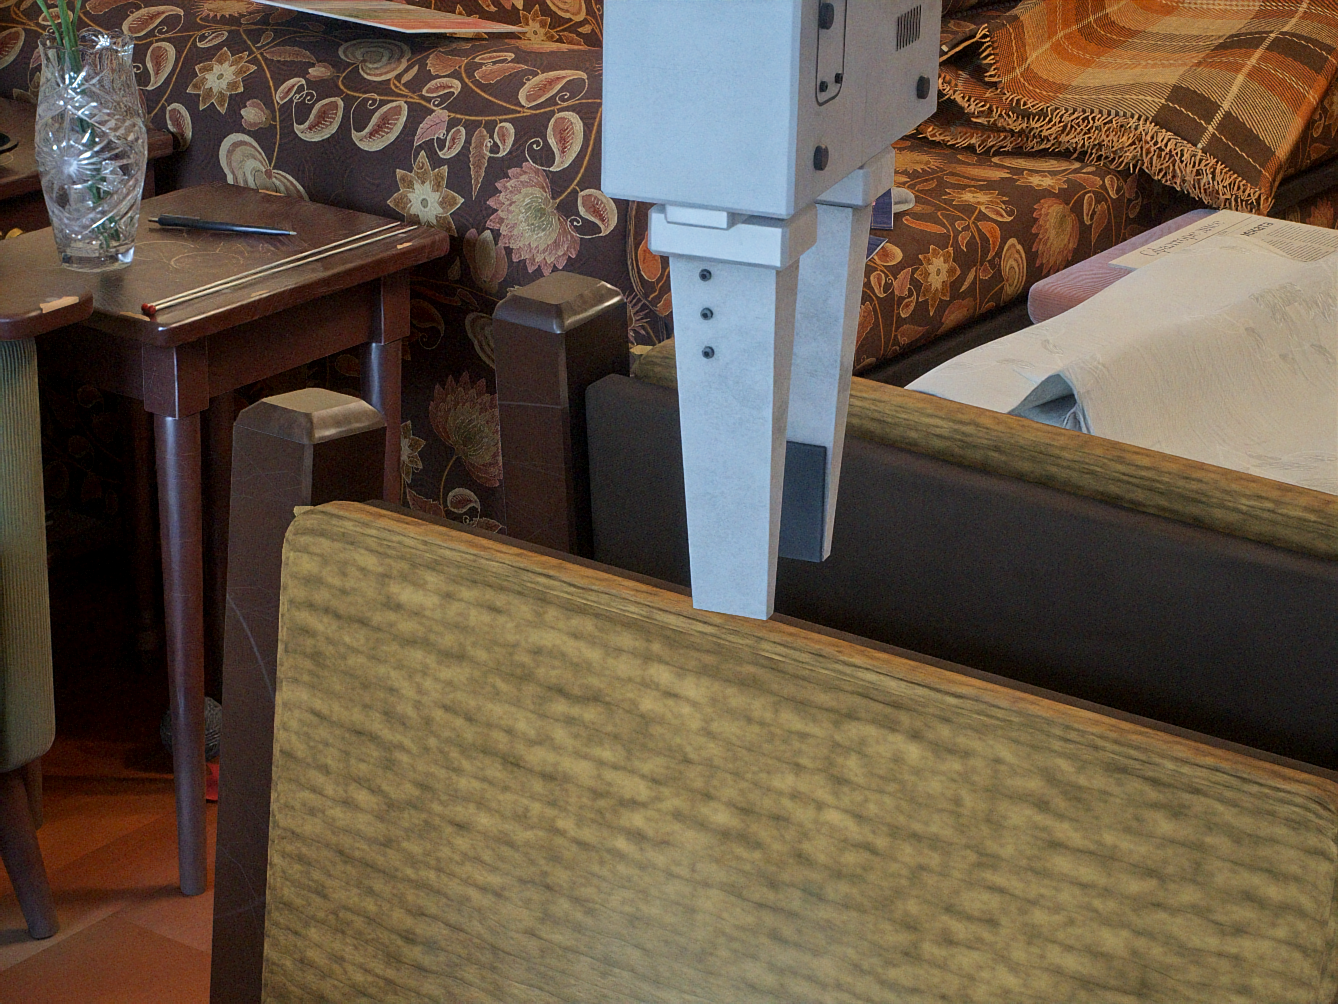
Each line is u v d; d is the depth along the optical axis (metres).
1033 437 1.062
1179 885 0.828
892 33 0.774
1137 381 1.718
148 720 3.225
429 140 3.003
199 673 2.794
